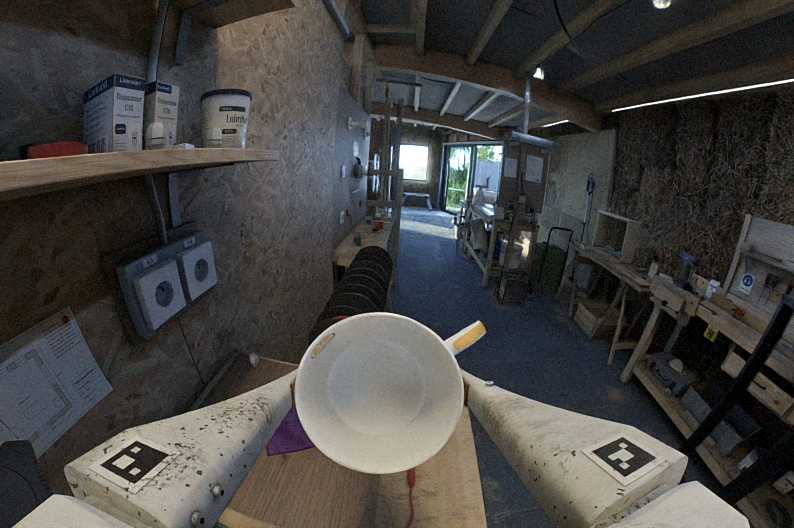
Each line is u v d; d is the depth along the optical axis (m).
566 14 1.089
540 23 1.328
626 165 2.194
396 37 2.215
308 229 1.152
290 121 0.799
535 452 0.056
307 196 1.090
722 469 0.460
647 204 1.909
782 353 0.380
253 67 0.500
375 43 2.404
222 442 0.053
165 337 0.361
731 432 0.515
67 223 0.159
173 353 0.379
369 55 1.997
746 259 0.760
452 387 0.130
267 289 0.809
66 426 0.128
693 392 0.866
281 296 0.922
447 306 2.714
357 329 0.151
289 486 0.303
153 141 0.173
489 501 0.868
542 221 4.463
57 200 0.140
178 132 0.337
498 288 2.937
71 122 0.132
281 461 0.345
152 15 0.176
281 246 0.894
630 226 1.940
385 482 0.339
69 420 0.135
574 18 1.092
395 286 3.025
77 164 0.086
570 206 3.499
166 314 0.305
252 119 0.575
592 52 1.400
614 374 1.626
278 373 0.553
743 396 0.662
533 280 3.083
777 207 0.547
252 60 0.484
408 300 2.788
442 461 0.383
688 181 1.309
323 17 0.790
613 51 1.240
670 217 1.593
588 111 2.478
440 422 0.129
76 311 0.176
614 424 0.055
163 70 0.249
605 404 1.349
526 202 2.699
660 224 1.752
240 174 0.583
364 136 2.142
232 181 0.554
